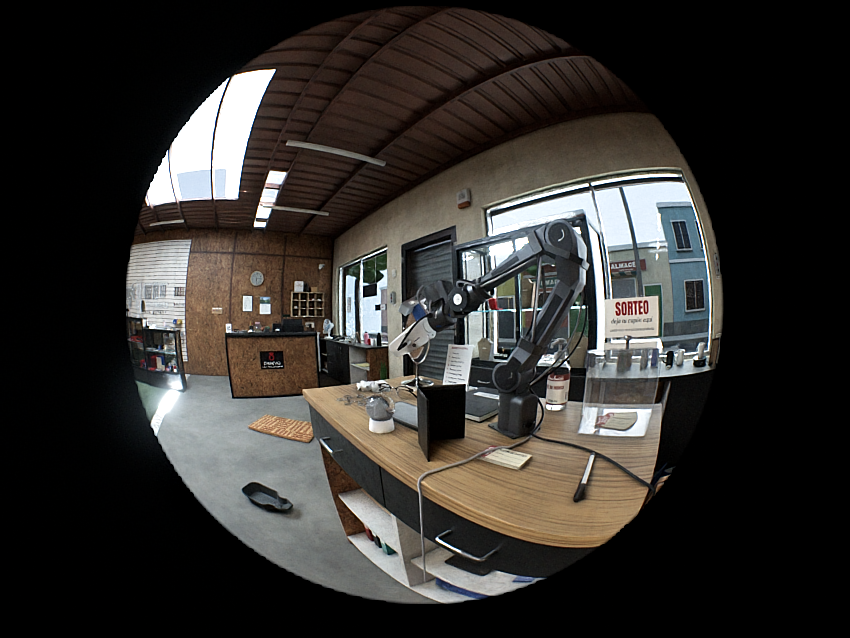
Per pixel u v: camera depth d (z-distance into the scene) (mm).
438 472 354
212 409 2168
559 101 1469
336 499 815
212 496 649
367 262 7896
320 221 4666
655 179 1220
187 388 2520
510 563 189
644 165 1161
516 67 1124
